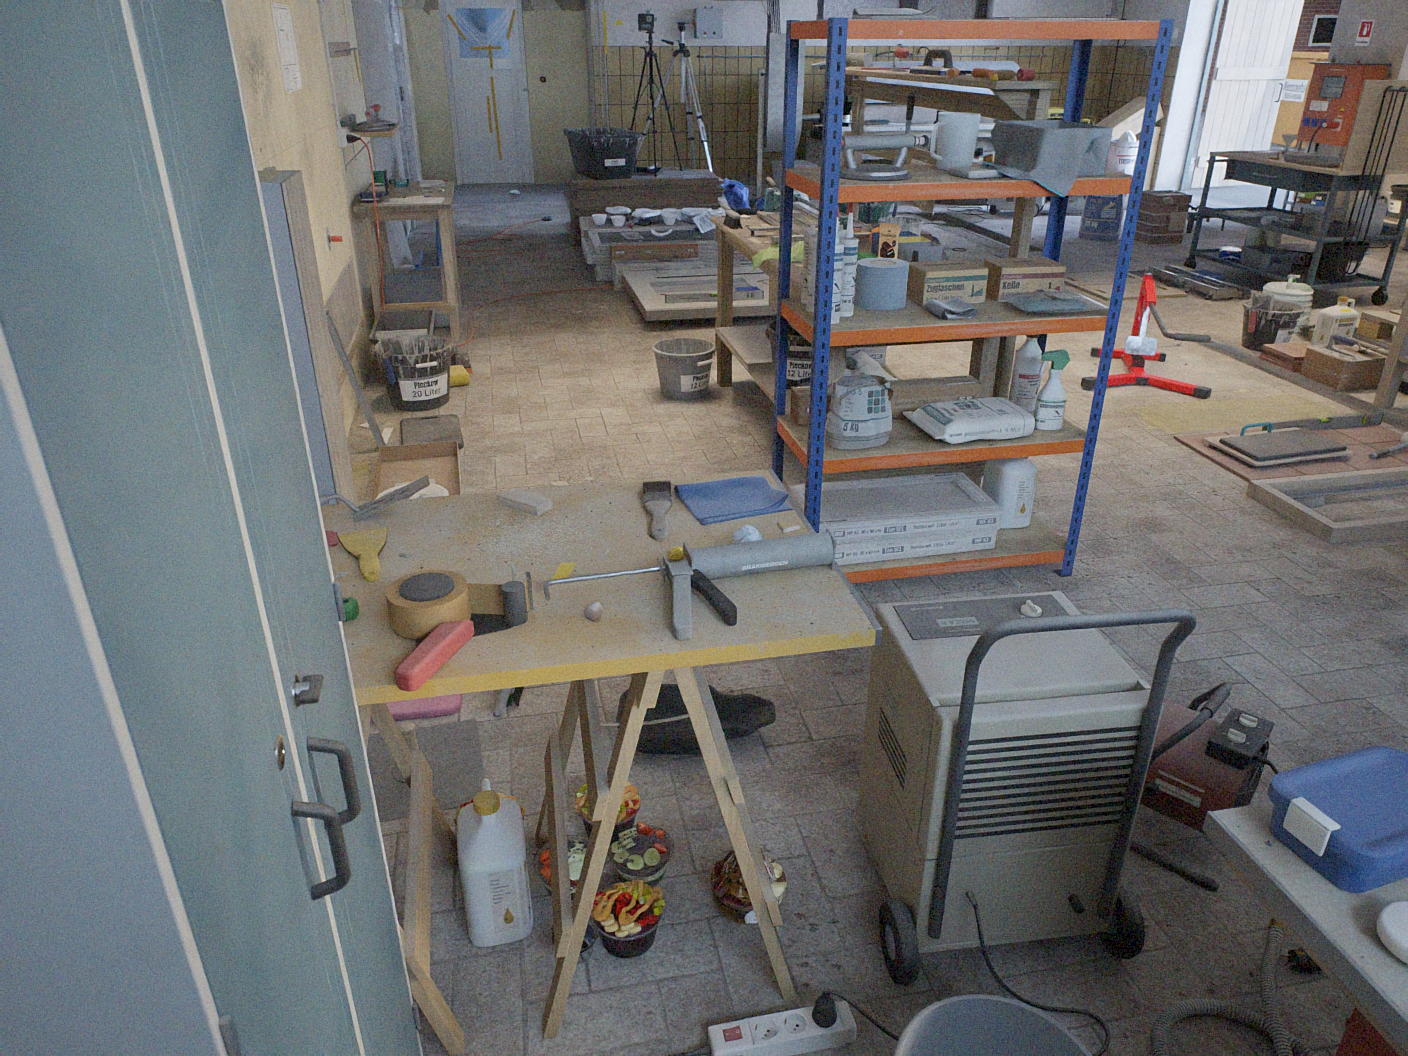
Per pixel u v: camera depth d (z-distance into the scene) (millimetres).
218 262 786
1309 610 3028
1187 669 2744
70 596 480
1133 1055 1702
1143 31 2512
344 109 5421
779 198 4468
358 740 1207
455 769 2363
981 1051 1562
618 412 4622
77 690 502
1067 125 2873
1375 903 1053
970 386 3167
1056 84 2993
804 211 4131
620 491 1857
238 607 754
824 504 3143
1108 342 2874
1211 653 2815
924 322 2772
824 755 2414
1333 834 1052
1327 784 1127
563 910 1653
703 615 1459
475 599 1437
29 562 469
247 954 699
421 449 4091
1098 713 1623
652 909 1868
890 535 3058
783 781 2329
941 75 3466
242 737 734
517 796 2282
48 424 471
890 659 1845
